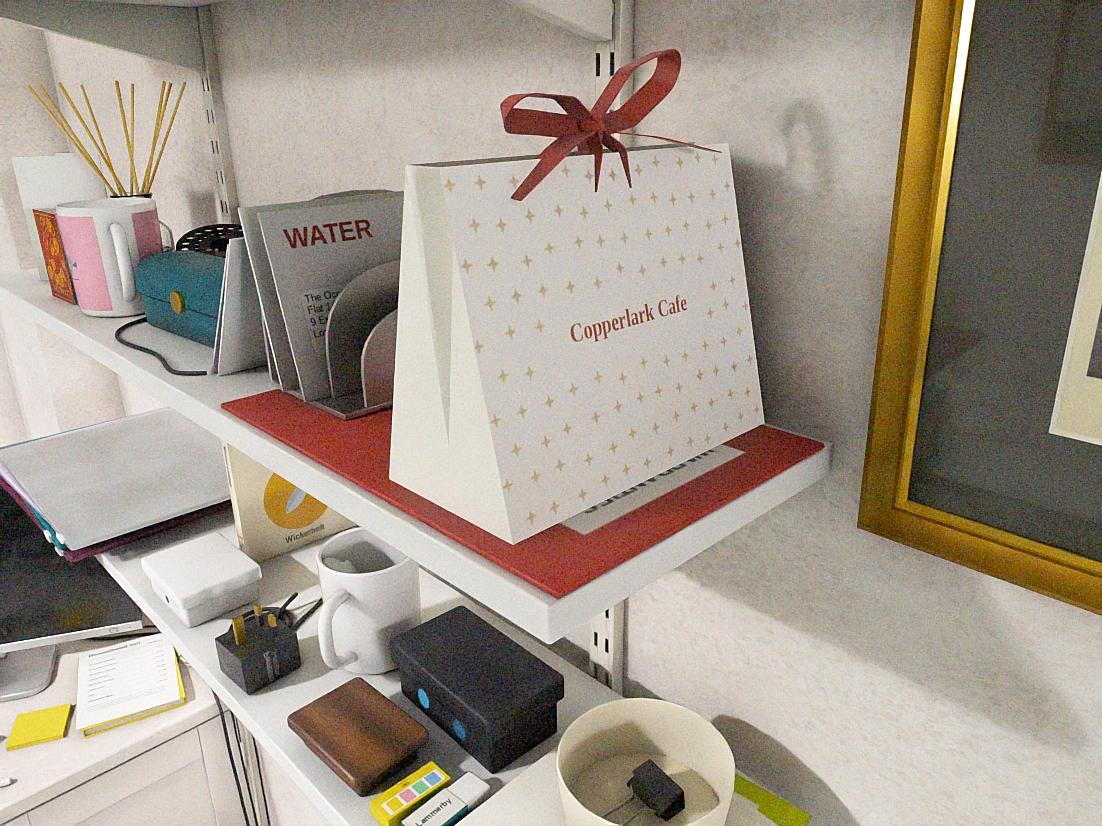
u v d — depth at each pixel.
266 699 0.642
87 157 0.837
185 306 0.644
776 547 0.513
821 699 0.518
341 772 0.541
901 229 0.381
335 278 0.510
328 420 0.482
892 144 0.399
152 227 0.736
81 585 1.398
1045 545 0.384
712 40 0.454
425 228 0.338
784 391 0.479
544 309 0.353
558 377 0.360
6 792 1.179
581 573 0.323
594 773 0.552
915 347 0.399
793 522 0.499
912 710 0.473
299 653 0.669
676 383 0.414
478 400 0.346
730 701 0.576
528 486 0.350
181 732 1.324
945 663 0.450
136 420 1.117
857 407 0.449
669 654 0.609
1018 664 0.421
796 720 0.537
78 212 0.697
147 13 0.828
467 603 0.760
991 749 0.444
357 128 0.724
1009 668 0.425
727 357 0.443
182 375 0.578
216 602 0.741
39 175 0.864
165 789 1.338
